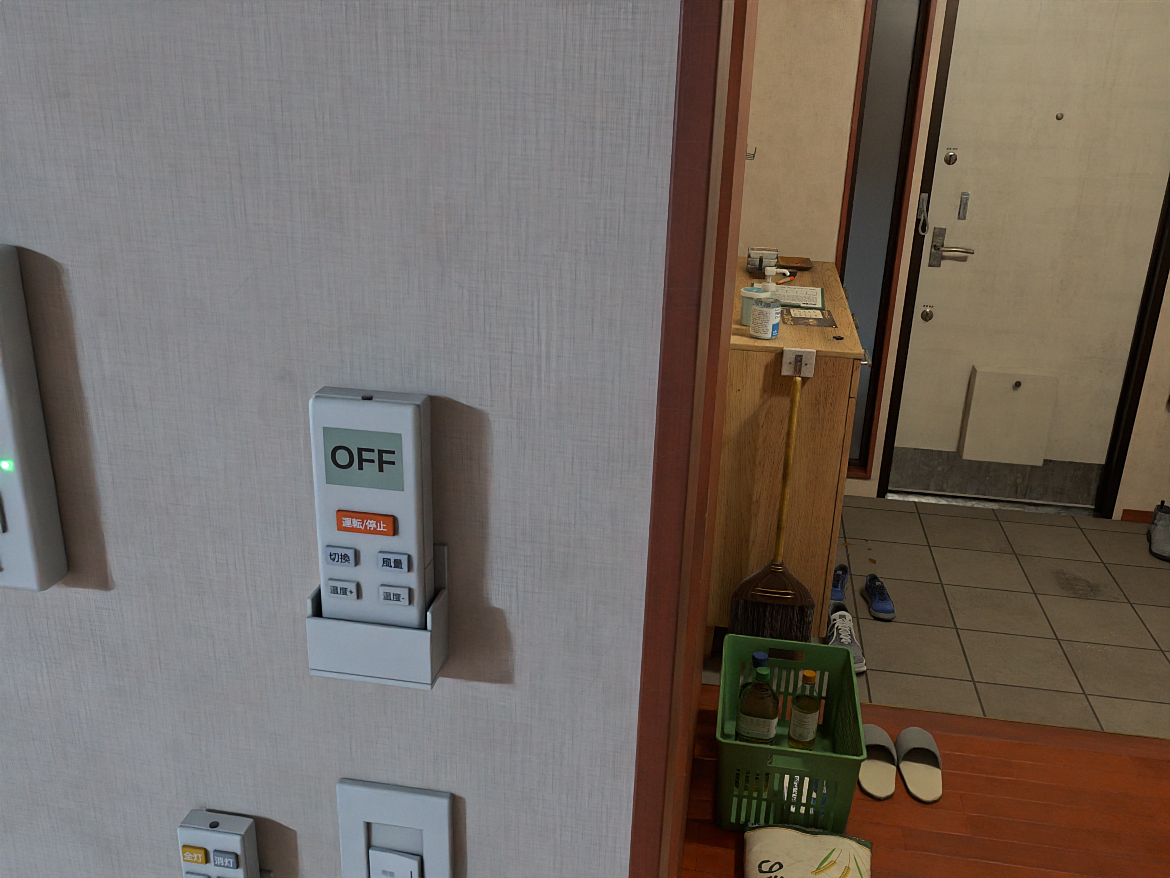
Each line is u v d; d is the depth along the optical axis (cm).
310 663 55.0
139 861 66.8
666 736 56.3
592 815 59.5
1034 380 390.3
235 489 55.9
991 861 227.0
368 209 49.3
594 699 56.7
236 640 59.4
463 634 56.7
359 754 60.8
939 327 398.2
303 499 55.4
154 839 65.9
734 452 274.0
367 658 54.3
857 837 232.8
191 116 49.2
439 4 45.6
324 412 50.4
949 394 406.4
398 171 48.5
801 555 281.0
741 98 149.3
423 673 54.0
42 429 55.9
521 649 56.4
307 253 50.6
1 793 66.8
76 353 54.7
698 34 43.9
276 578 57.5
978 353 399.1
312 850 64.0
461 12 45.6
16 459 54.6
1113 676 298.8
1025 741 268.2
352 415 50.2
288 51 47.4
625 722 56.9
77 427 56.3
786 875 208.9
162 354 53.9
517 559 54.5
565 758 58.4
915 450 416.3
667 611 53.7
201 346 53.3
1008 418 396.9
